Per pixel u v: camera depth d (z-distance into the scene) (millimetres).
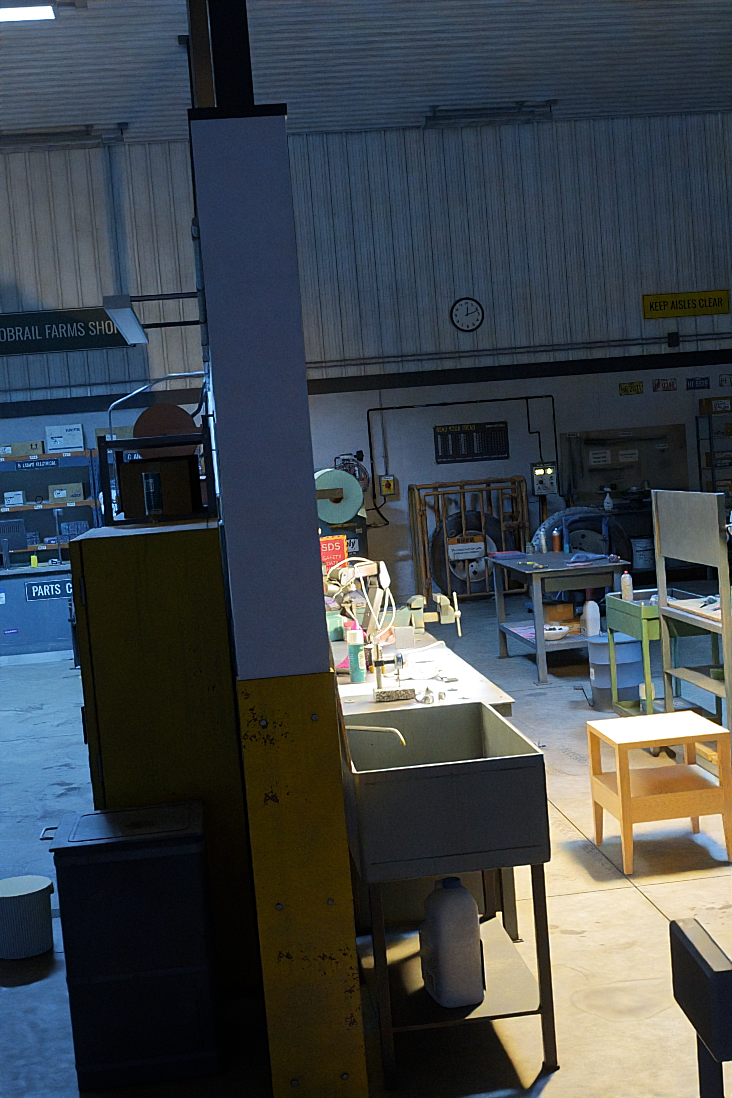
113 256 16025
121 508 6555
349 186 16253
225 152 3641
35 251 15904
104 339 16053
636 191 16651
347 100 14969
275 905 3782
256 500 3711
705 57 14227
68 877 4086
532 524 16781
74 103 14168
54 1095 4123
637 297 16738
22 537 13956
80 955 4105
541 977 4017
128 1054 4141
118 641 4652
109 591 4638
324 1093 3832
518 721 9103
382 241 16355
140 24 11808
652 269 16736
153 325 10228
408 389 16506
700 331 16852
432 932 4104
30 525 16124
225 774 4722
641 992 4543
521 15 12391
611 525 14063
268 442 3704
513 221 16511
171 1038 4152
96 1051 4130
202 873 4137
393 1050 3983
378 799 3908
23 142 14932
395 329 16441
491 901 4840
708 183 16742
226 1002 4742
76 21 11536
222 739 4713
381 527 16580
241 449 3697
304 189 16215
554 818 6715
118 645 4653
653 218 16674
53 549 16172
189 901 4131
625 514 16237
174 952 4136
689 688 9765
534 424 16702
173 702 4686
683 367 16859
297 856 3779
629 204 16652
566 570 10369
